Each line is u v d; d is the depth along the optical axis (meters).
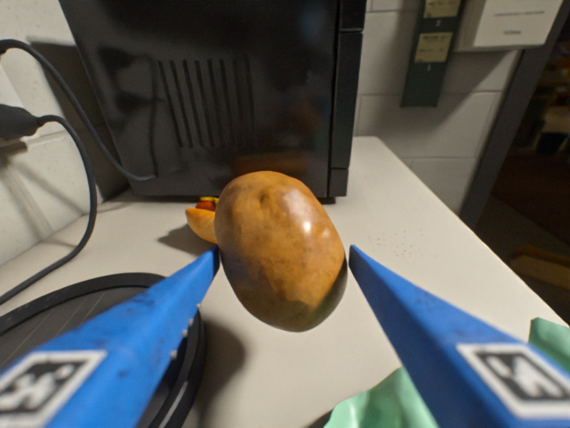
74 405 0.052
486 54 0.714
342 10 0.277
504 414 0.050
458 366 0.062
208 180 0.393
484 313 0.218
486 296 0.234
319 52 0.298
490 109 0.783
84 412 0.052
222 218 0.139
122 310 0.083
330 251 0.140
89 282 0.233
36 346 0.185
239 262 0.133
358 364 0.183
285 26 0.287
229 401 0.165
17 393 0.054
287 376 0.177
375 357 0.187
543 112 3.884
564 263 1.445
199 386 0.171
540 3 0.573
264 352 0.192
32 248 0.318
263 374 0.178
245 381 0.175
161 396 0.154
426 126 0.820
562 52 6.878
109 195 0.444
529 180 2.697
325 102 0.324
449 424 0.061
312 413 0.158
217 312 0.226
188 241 0.323
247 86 0.321
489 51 0.710
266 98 0.327
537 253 1.504
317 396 0.166
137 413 0.068
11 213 0.301
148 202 0.425
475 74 0.740
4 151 0.294
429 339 0.072
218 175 0.388
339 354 0.190
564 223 1.960
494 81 0.745
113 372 0.061
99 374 0.059
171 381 0.162
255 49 0.301
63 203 0.363
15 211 0.305
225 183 0.394
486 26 0.598
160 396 0.154
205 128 0.352
